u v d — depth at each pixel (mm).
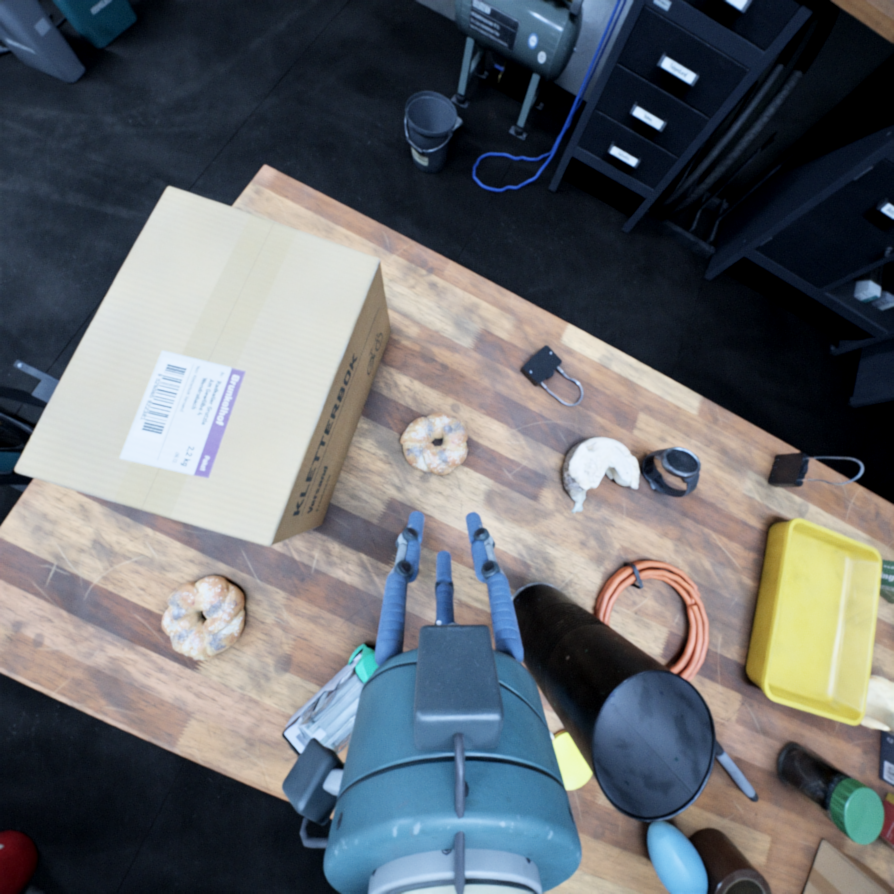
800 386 1546
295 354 263
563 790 109
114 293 250
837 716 393
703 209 1624
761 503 461
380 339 380
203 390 249
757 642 415
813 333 1607
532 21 1173
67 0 1155
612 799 194
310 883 998
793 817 402
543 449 428
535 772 103
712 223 1618
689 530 440
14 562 330
